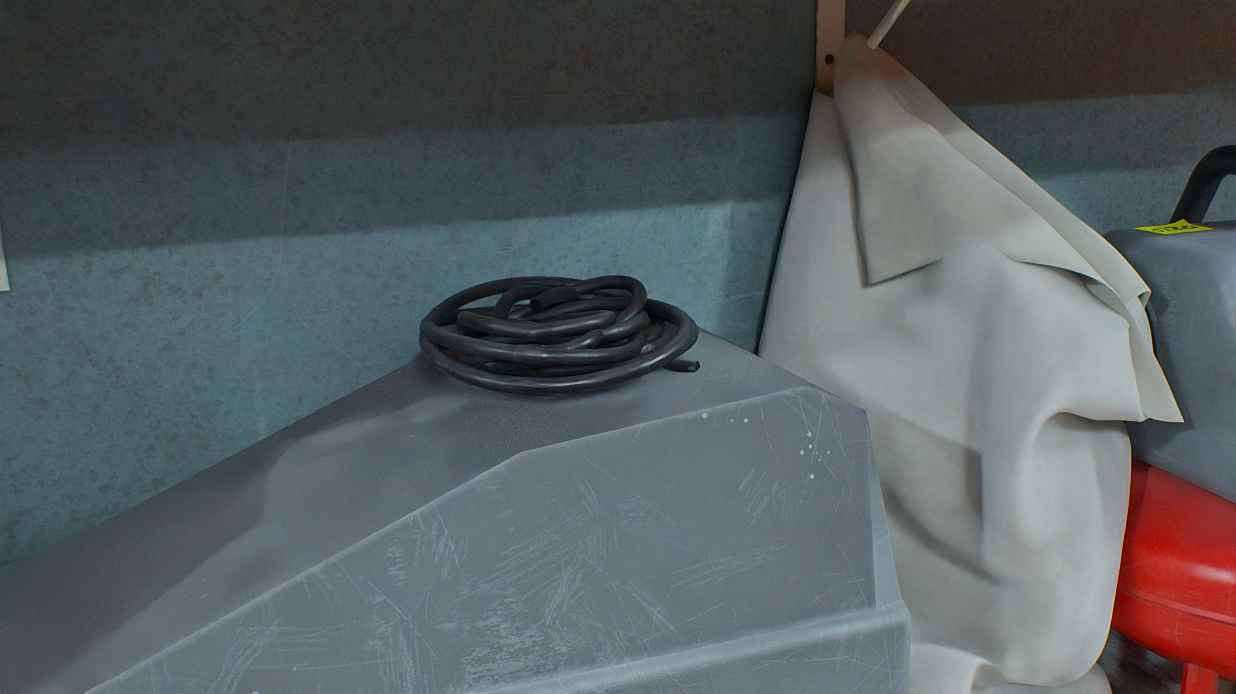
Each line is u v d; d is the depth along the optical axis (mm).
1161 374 851
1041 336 803
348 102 864
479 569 648
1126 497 889
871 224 916
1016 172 898
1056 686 915
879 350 921
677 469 681
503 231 927
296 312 883
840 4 985
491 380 712
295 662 623
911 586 905
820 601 721
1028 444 794
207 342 865
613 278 825
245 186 851
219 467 812
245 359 877
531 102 913
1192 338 860
